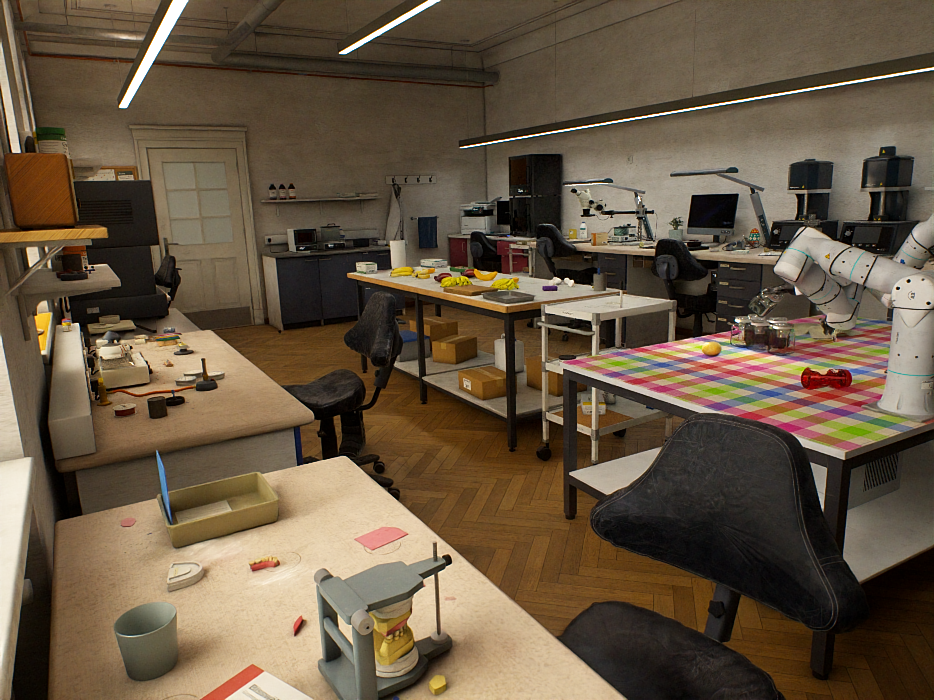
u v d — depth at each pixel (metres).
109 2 6.290
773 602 1.241
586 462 3.662
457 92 9.116
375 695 0.829
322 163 8.352
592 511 1.497
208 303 7.953
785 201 5.663
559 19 7.467
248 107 7.803
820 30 5.209
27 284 1.668
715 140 6.176
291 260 7.721
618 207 7.380
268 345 7.045
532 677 0.897
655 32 6.599
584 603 2.399
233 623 1.037
